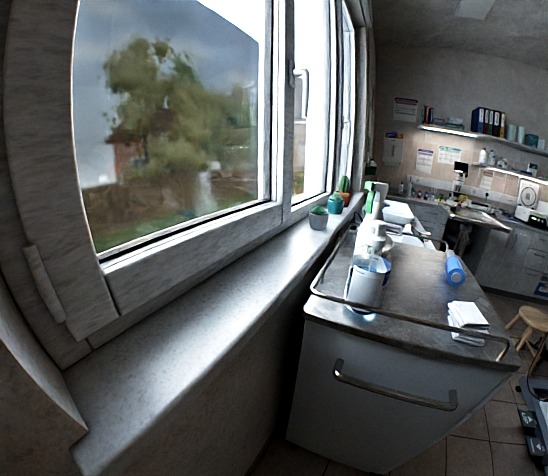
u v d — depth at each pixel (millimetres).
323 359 419
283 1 327
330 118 932
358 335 342
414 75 1801
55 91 100
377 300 350
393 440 400
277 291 342
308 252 487
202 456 282
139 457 157
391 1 1035
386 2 1067
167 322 261
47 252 129
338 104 916
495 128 1388
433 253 633
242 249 454
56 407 88
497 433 522
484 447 493
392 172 2398
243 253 461
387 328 332
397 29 1423
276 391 623
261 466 648
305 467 639
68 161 131
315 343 414
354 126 1337
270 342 460
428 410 319
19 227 114
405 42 1618
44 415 78
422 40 1470
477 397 251
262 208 465
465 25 956
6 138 79
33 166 105
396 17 1235
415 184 2266
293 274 393
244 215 406
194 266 308
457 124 1654
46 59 81
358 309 362
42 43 71
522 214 1408
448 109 1754
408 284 461
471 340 259
